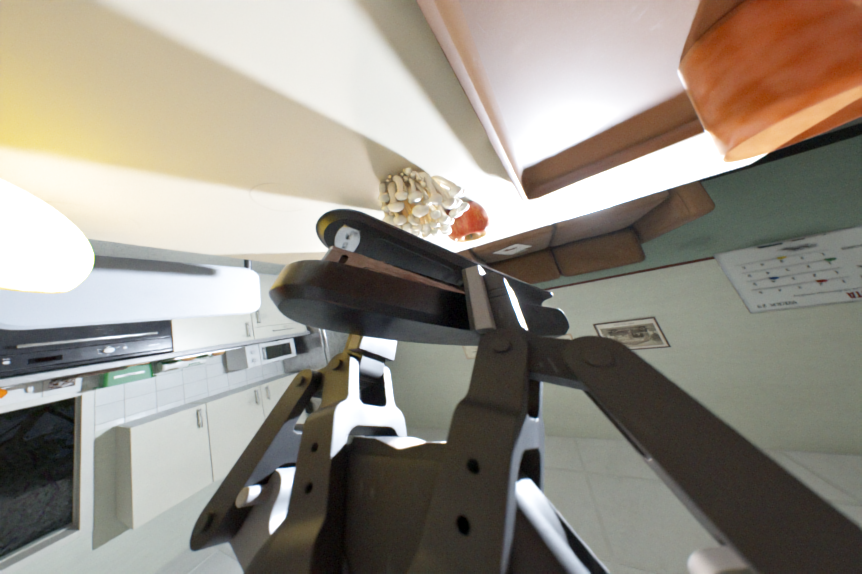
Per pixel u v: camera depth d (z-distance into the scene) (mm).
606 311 1992
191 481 1526
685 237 1793
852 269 1432
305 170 215
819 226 1508
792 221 1560
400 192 221
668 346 1791
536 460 54
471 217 321
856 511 1110
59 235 158
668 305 1816
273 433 73
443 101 170
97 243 1243
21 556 1186
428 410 2702
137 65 119
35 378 1063
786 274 1549
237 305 682
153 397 1717
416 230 272
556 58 151
